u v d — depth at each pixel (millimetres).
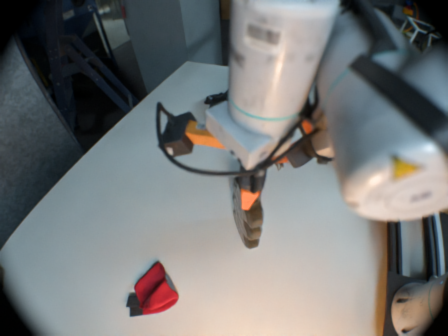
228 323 497
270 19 164
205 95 1125
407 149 107
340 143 153
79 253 614
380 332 457
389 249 576
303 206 693
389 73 129
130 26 1866
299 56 186
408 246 588
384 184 125
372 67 143
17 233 654
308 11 155
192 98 1112
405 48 147
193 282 561
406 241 598
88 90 2883
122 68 3255
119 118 2412
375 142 122
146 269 585
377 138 122
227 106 296
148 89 2376
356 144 136
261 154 271
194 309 519
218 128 286
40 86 864
